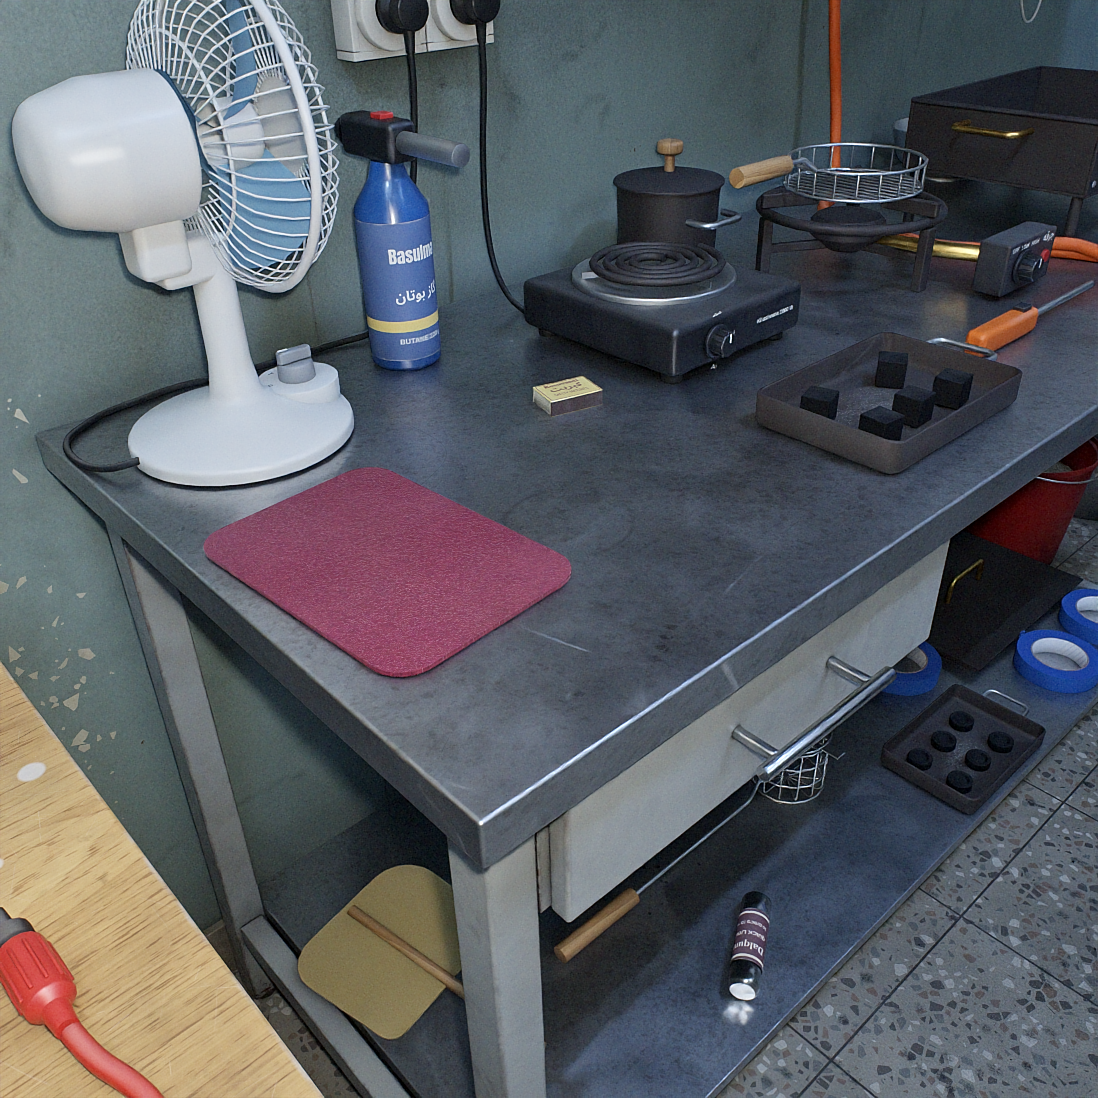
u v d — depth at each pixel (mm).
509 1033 701
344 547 726
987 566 1795
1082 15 1930
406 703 591
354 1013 1127
